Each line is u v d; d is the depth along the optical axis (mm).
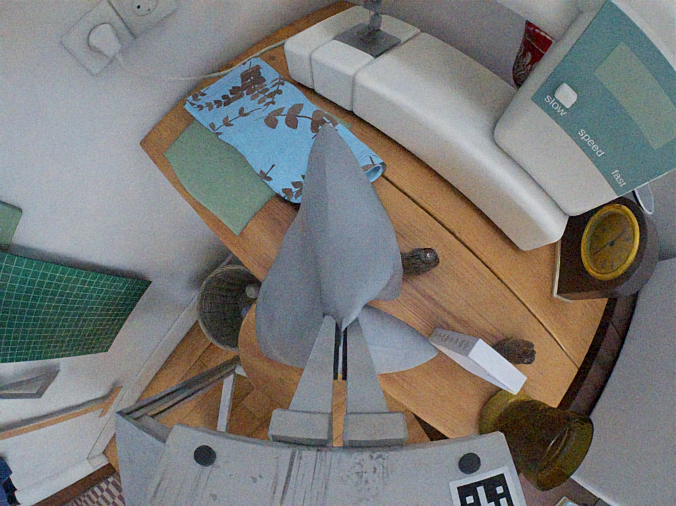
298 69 272
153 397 406
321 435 64
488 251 260
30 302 229
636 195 172
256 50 338
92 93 194
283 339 179
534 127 147
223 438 52
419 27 341
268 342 217
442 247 263
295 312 170
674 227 163
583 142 115
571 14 59
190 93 325
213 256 811
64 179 231
